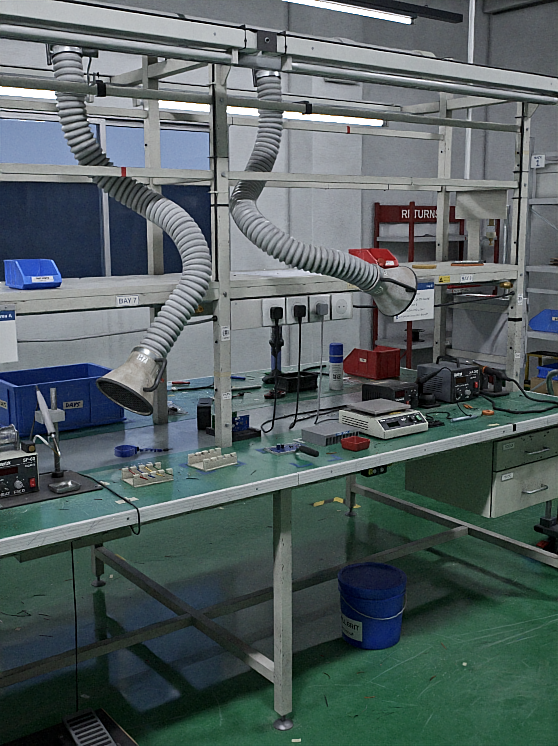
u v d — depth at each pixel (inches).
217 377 102.34
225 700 105.79
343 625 120.29
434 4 262.08
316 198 231.40
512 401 128.86
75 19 76.69
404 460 106.17
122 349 214.46
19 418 108.36
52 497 84.39
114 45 79.92
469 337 143.93
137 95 90.93
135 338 216.23
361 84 235.38
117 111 106.52
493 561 148.43
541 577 141.64
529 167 215.15
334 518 170.37
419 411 111.51
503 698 105.83
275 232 99.56
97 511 80.92
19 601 133.70
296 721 101.25
